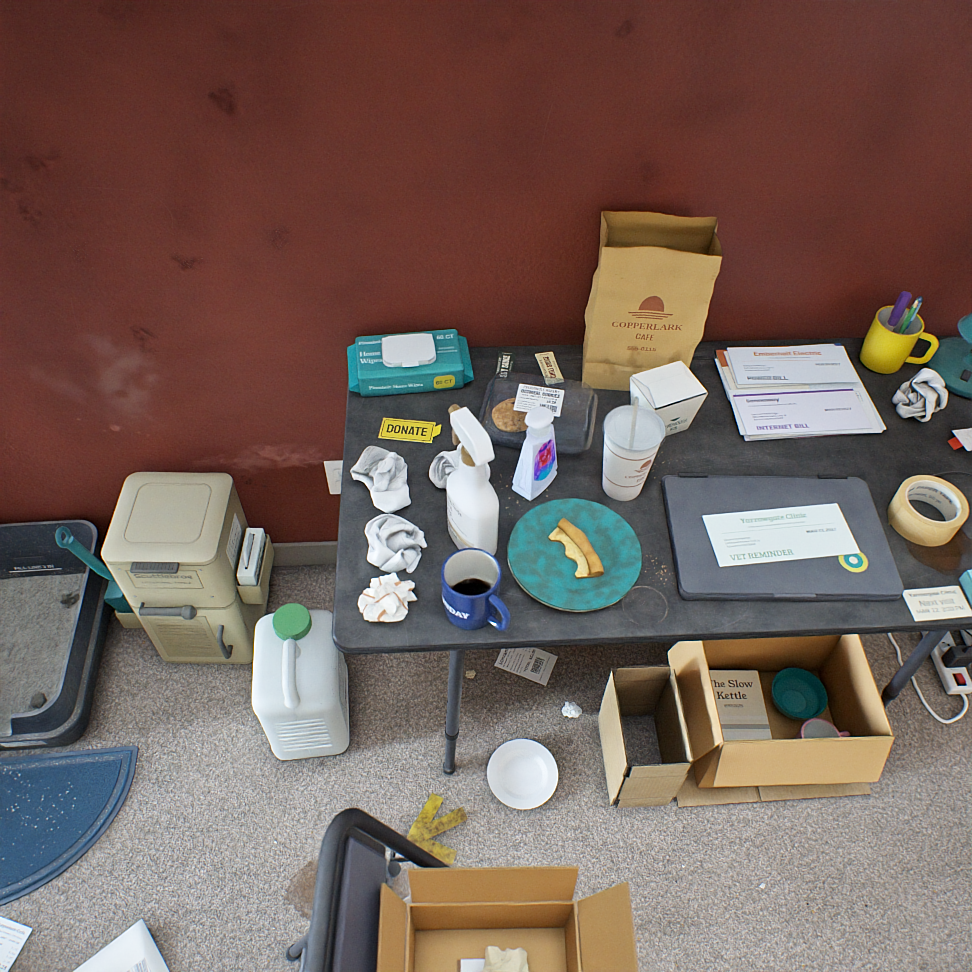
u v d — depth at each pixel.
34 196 1.343
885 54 1.240
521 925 1.222
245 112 1.256
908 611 1.257
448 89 1.246
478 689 1.960
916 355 1.599
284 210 1.386
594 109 1.281
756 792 1.821
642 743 1.887
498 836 1.760
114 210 1.369
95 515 1.977
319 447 1.836
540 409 1.274
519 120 1.288
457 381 1.504
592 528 1.327
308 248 1.444
